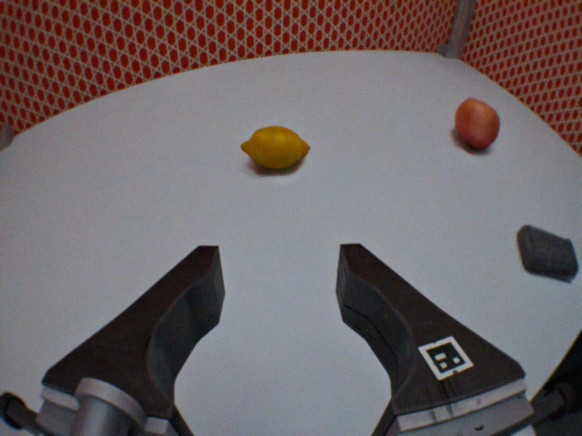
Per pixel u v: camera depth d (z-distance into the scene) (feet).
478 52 2.155
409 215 1.017
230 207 1.009
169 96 1.531
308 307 0.795
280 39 1.860
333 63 1.884
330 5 1.758
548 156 1.409
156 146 1.224
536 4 1.277
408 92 1.669
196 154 1.187
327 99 1.517
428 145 1.304
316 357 0.706
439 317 0.268
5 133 1.242
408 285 0.319
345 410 0.617
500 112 1.691
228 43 1.742
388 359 0.298
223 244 0.914
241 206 1.014
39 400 0.512
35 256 0.826
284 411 0.614
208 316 0.354
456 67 2.193
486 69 2.161
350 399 0.635
